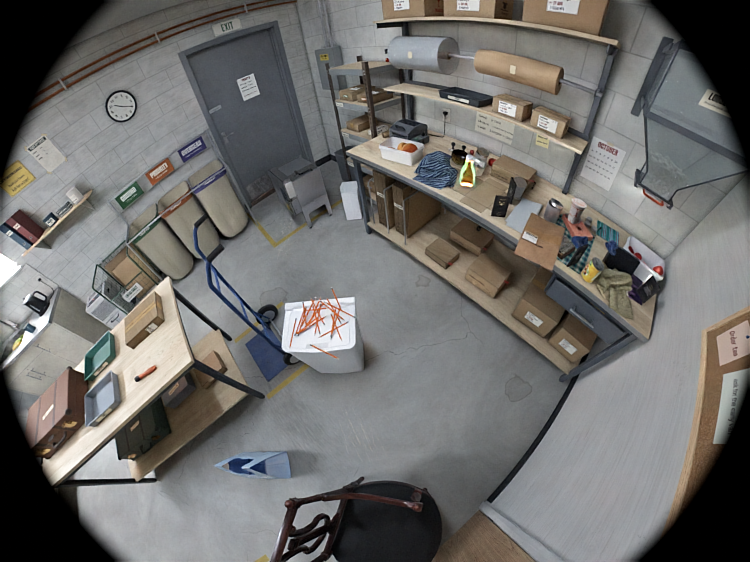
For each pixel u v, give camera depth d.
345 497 0.752
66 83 0.832
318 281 2.232
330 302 1.409
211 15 1.276
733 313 0.344
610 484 0.446
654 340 0.715
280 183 2.170
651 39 0.453
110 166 1.463
